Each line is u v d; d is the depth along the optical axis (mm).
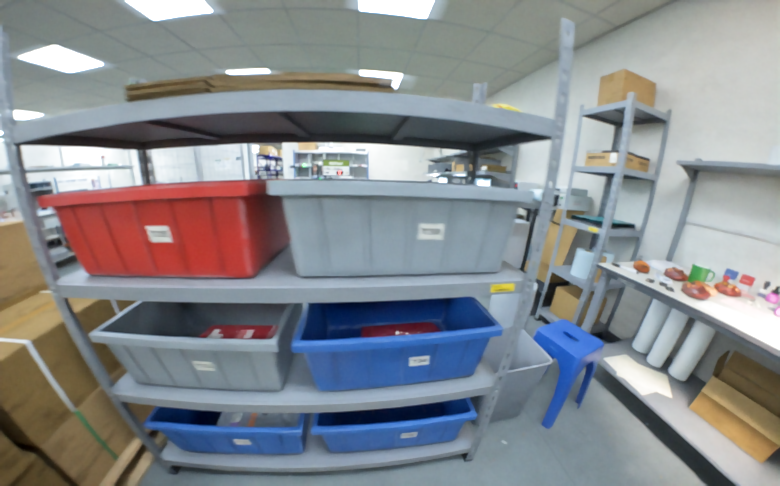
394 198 487
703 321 614
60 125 291
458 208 517
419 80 2952
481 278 574
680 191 1101
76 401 479
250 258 495
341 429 693
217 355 551
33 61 1166
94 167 2759
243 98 355
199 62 2094
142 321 632
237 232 461
